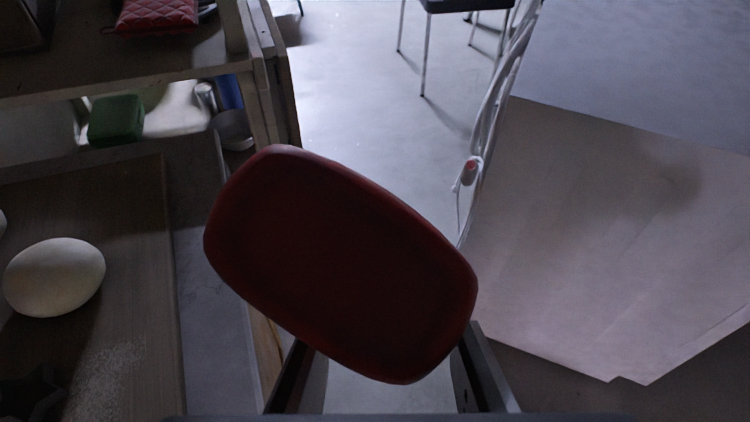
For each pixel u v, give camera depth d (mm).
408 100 2146
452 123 2045
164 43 701
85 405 400
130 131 1292
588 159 766
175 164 628
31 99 615
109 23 735
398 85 2222
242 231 117
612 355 1187
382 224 119
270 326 1095
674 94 750
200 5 755
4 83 622
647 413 1252
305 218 118
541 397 1271
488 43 2508
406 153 1906
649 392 1290
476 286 124
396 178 1809
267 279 117
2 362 422
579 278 1011
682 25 906
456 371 136
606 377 1283
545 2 951
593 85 759
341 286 118
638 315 1027
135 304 465
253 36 721
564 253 965
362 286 118
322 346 116
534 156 806
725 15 940
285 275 117
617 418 82
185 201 585
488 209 955
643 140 701
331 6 2729
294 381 112
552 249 970
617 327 1092
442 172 1839
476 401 106
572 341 1212
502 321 1277
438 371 1310
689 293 908
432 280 119
